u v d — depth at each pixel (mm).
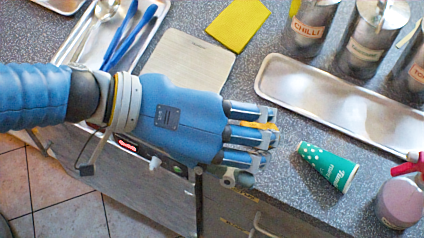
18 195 1727
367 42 877
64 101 553
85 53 993
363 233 801
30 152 1824
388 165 873
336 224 809
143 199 1294
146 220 1691
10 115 489
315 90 958
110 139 1020
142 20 1010
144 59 991
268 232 935
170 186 1067
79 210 1704
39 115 524
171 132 630
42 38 1014
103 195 1737
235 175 680
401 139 902
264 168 708
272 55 992
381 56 910
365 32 863
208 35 1033
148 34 1026
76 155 1264
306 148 851
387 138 902
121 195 1389
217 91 931
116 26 1036
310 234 922
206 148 631
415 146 894
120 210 1708
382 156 883
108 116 606
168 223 1383
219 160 640
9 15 1047
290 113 929
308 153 846
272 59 994
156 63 964
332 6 867
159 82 626
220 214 1109
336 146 892
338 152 885
